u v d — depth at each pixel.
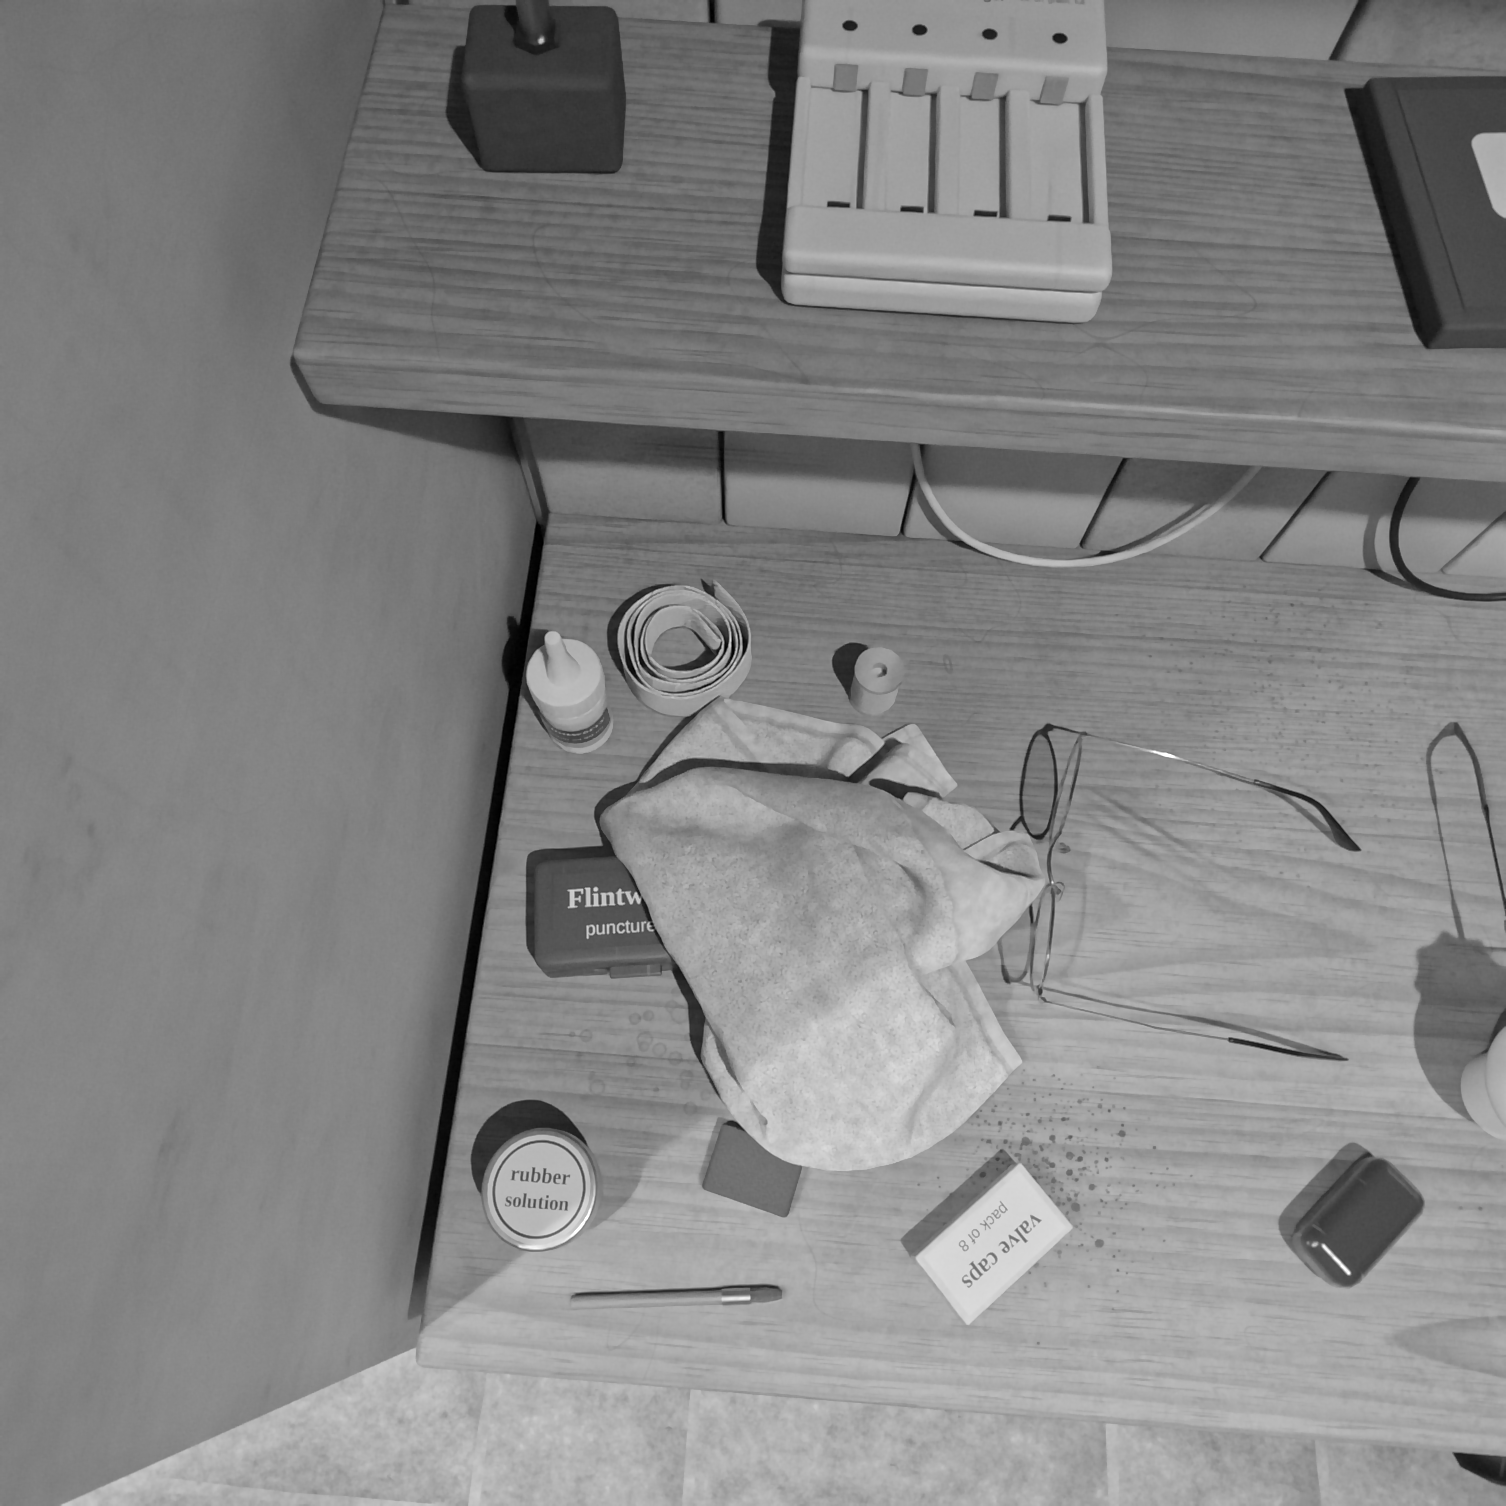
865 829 0.495
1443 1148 0.533
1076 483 0.586
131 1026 0.282
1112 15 0.359
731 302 0.314
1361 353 0.310
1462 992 0.559
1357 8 0.357
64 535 0.242
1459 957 0.565
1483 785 0.560
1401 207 0.320
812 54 0.316
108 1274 0.280
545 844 0.581
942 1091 0.517
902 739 0.600
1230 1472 1.234
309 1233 0.409
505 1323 0.504
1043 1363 0.500
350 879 0.425
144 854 0.282
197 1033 0.316
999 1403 0.495
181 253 0.280
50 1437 0.260
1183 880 0.578
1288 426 0.304
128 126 0.254
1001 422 0.311
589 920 0.540
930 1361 0.500
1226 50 0.367
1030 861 0.519
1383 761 0.601
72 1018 0.257
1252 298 0.316
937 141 0.314
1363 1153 0.532
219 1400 0.346
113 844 0.269
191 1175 0.318
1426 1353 0.503
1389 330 0.313
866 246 0.296
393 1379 1.258
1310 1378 0.499
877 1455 1.237
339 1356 0.450
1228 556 0.638
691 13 0.369
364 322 0.311
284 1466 1.229
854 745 0.588
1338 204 0.328
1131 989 0.558
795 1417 1.249
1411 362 0.309
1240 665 0.620
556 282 0.316
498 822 0.652
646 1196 0.523
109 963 0.270
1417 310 0.314
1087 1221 0.521
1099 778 0.597
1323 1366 0.501
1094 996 0.557
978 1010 0.535
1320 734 0.606
